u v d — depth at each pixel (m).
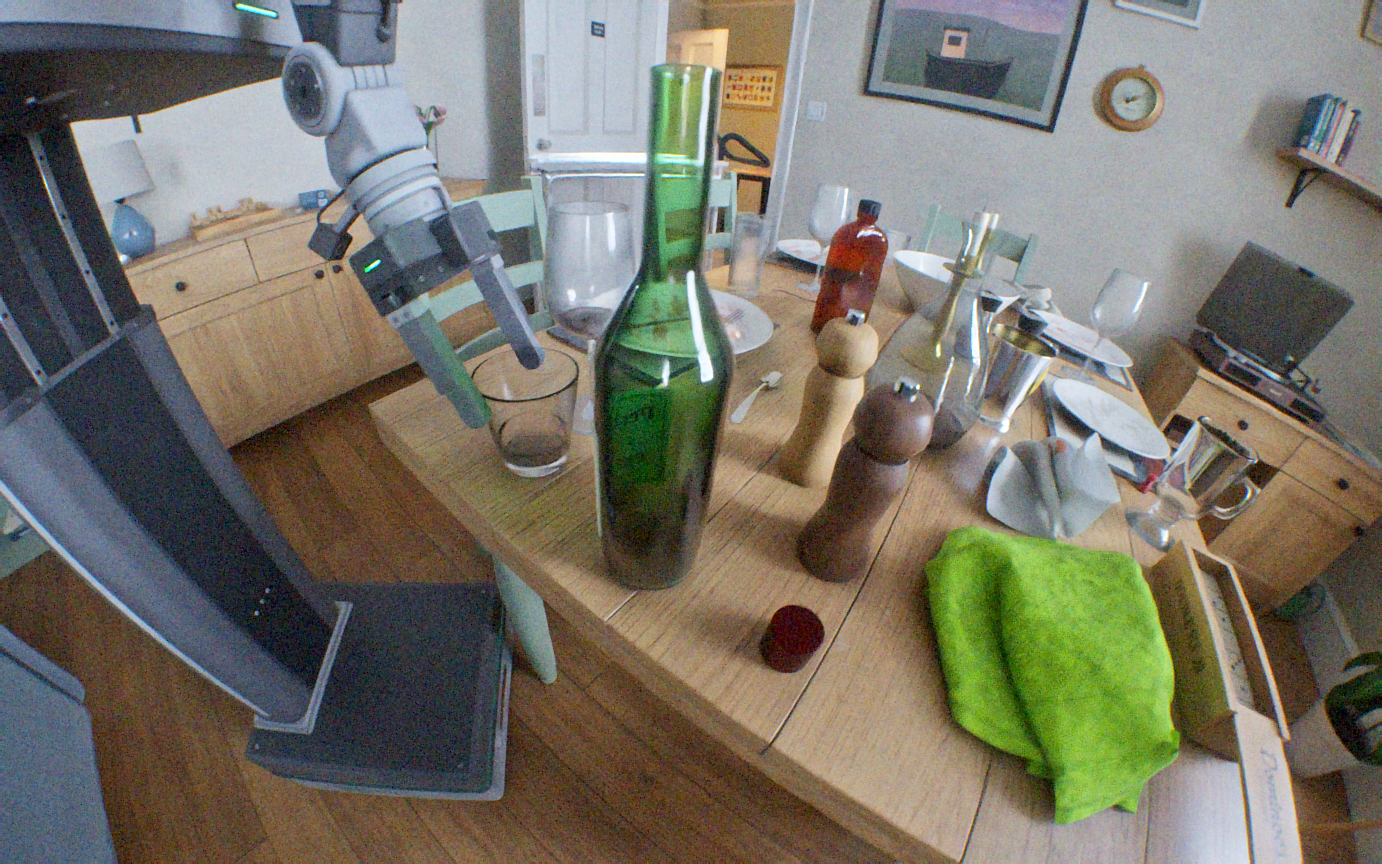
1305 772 0.520
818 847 0.685
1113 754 0.171
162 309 1.020
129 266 0.909
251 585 0.525
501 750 0.752
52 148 0.204
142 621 0.359
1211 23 0.636
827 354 0.325
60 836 0.331
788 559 0.333
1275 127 0.649
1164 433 1.120
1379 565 0.634
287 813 0.633
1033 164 1.282
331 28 0.184
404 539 1.231
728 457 0.425
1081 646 0.208
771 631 0.254
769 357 0.598
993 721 0.218
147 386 0.362
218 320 1.188
